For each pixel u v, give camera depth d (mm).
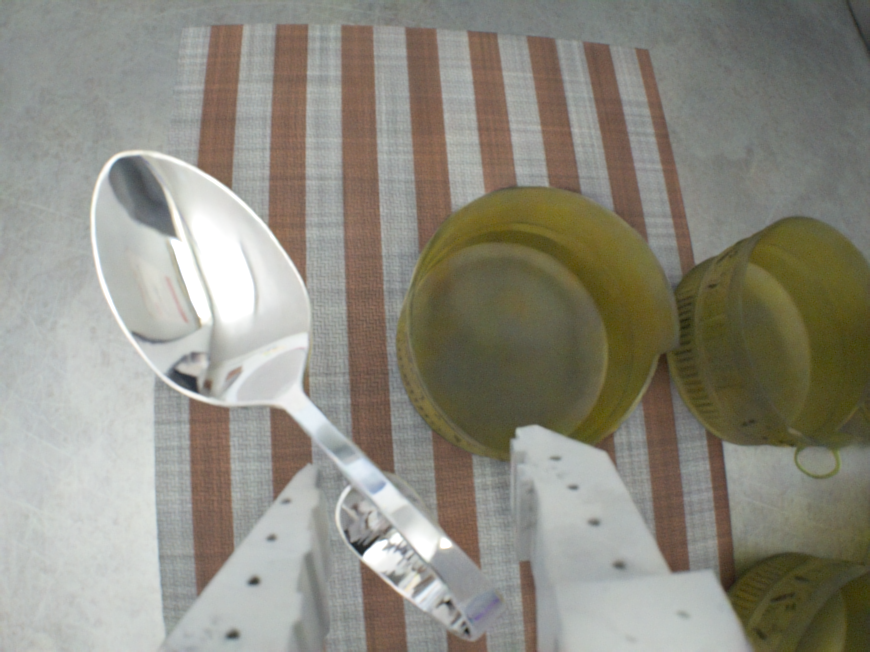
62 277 215
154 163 113
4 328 206
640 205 270
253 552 79
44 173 223
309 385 223
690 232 275
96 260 108
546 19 289
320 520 92
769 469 254
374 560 128
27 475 196
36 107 229
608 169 271
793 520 250
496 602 90
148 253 116
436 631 210
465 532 221
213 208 120
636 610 52
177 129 237
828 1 349
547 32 287
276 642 62
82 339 212
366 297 235
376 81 259
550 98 275
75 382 208
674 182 277
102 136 232
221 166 237
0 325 206
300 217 238
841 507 257
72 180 225
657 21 305
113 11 246
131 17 247
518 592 219
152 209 115
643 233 267
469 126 263
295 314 124
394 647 206
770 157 298
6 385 201
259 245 124
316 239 237
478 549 220
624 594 54
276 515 88
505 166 261
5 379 202
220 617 66
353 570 210
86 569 192
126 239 113
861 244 298
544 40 283
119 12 247
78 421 205
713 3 320
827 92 323
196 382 114
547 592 66
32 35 236
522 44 280
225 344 121
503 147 263
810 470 258
